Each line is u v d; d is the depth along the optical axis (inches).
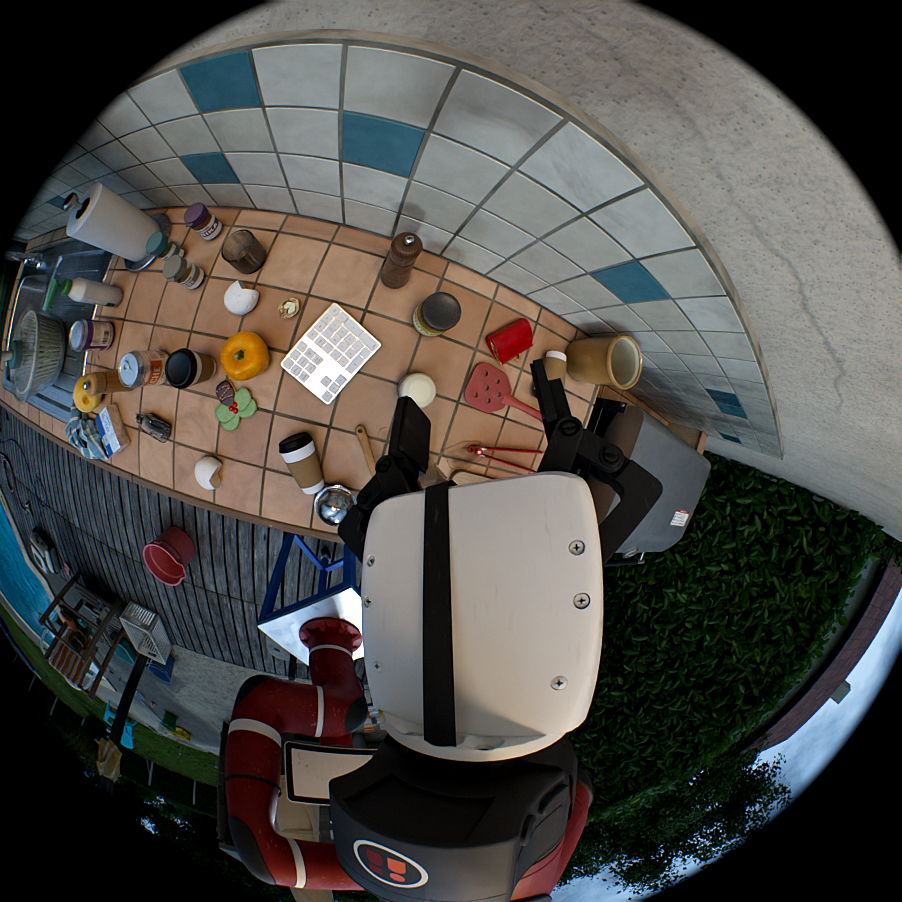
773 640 23.02
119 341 11.00
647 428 23.64
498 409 23.01
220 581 52.17
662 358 20.46
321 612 27.38
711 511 50.27
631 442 24.06
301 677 68.31
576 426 4.55
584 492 3.71
